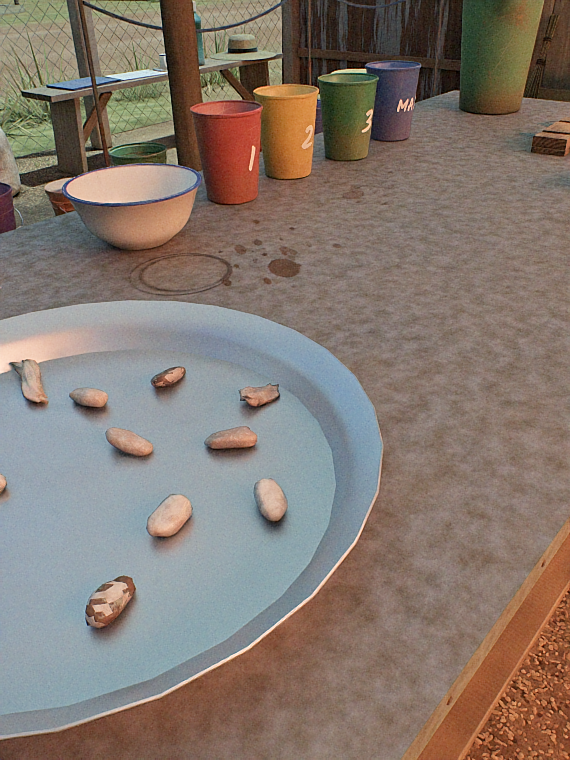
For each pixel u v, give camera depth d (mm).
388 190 779
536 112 1105
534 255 607
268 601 291
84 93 3523
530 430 391
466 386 432
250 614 285
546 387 428
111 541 323
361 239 652
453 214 705
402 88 925
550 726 1053
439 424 399
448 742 798
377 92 936
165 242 650
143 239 620
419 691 257
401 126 958
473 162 867
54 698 256
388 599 293
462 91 1115
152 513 324
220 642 274
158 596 295
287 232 674
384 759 236
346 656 271
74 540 324
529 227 667
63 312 475
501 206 721
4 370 457
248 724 248
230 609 288
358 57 4906
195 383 438
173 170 683
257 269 598
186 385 437
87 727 249
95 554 316
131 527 330
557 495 345
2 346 456
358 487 319
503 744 1032
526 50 1051
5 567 311
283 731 245
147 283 580
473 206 724
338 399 386
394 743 241
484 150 915
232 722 249
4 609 291
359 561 312
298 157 810
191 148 2152
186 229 689
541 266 587
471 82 1088
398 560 312
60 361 467
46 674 264
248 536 323
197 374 448
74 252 644
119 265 615
